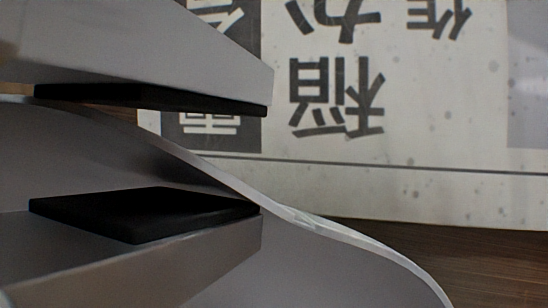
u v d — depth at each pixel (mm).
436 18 124
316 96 141
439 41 125
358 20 133
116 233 51
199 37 55
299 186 147
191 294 59
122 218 54
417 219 134
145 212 60
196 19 54
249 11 146
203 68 57
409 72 130
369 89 135
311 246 118
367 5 132
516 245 128
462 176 127
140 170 80
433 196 131
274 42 144
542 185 118
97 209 58
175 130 163
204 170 61
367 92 135
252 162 152
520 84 117
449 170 128
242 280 146
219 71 61
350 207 141
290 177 148
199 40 56
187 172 69
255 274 143
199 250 60
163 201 70
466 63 123
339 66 137
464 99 124
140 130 59
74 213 54
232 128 154
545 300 125
